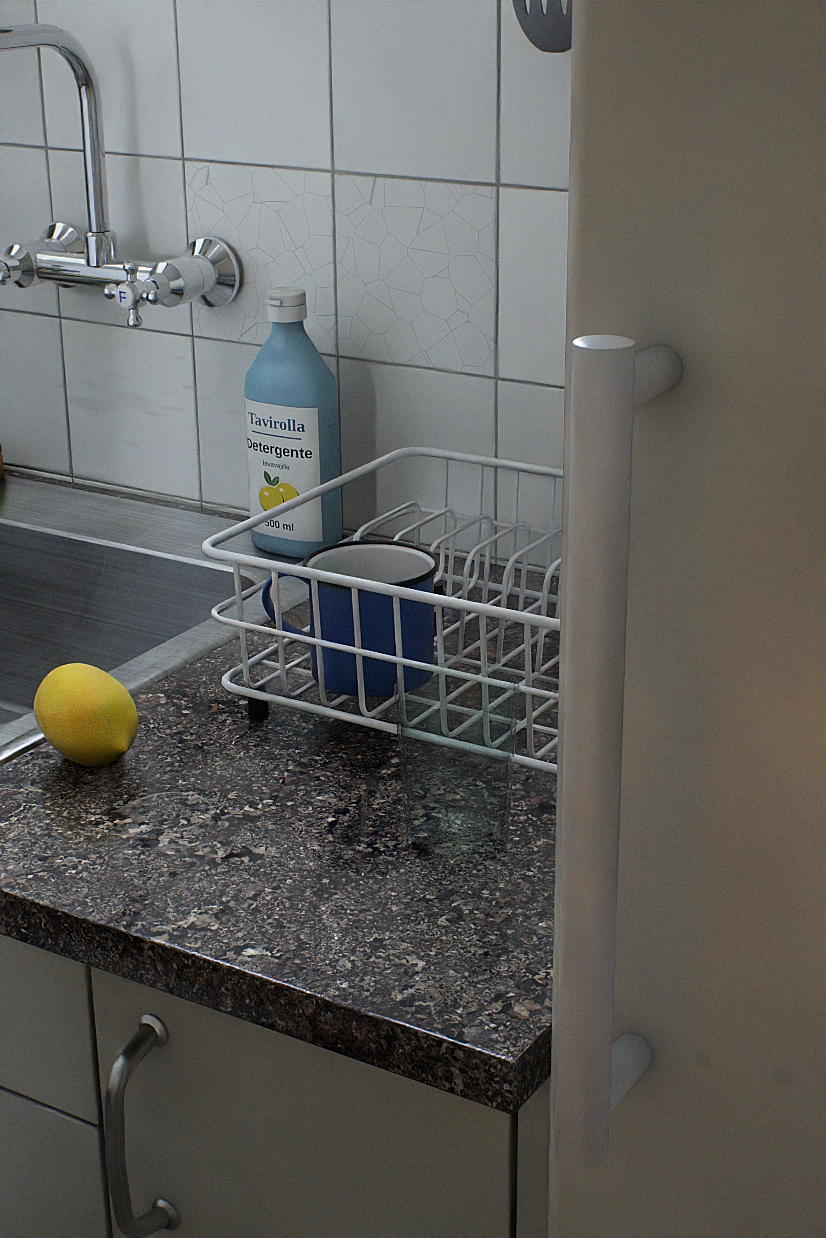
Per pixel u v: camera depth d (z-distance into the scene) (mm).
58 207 1678
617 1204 852
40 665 1671
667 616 743
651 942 797
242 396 1637
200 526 1629
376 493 1595
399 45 1450
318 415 1499
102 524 1637
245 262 1590
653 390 687
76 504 1689
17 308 1741
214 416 1660
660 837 777
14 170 1691
